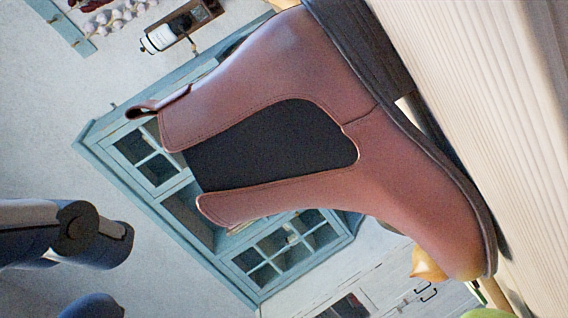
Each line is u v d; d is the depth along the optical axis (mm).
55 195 2329
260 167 265
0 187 2238
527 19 109
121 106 2196
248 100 253
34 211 94
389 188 283
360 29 254
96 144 2023
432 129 305
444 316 2933
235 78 256
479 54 147
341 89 261
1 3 1955
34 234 93
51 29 2036
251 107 254
